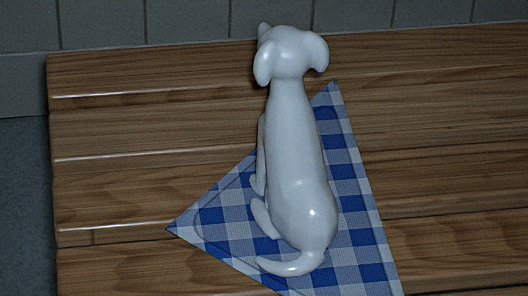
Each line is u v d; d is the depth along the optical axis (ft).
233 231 2.862
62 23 4.828
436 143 3.184
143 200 2.929
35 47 4.885
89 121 3.128
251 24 4.975
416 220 2.914
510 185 3.014
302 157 2.711
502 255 2.842
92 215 2.887
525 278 2.847
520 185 3.015
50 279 4.464
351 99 3.229
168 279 2.751
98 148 3.056
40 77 4.977
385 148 3.167
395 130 3.147
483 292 2.758
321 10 4.982
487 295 2.752
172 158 3.076
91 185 2.960
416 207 2.981
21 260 4.526
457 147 3.108
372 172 3.029
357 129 3.144
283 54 2.603
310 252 2.748
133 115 3.151
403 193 2.979
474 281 2.826
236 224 2.879
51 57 3.311
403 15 5.064
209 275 2.764
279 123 2.691
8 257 4.534
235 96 3.287
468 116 3.197
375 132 3.139
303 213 2.705
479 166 3.059
